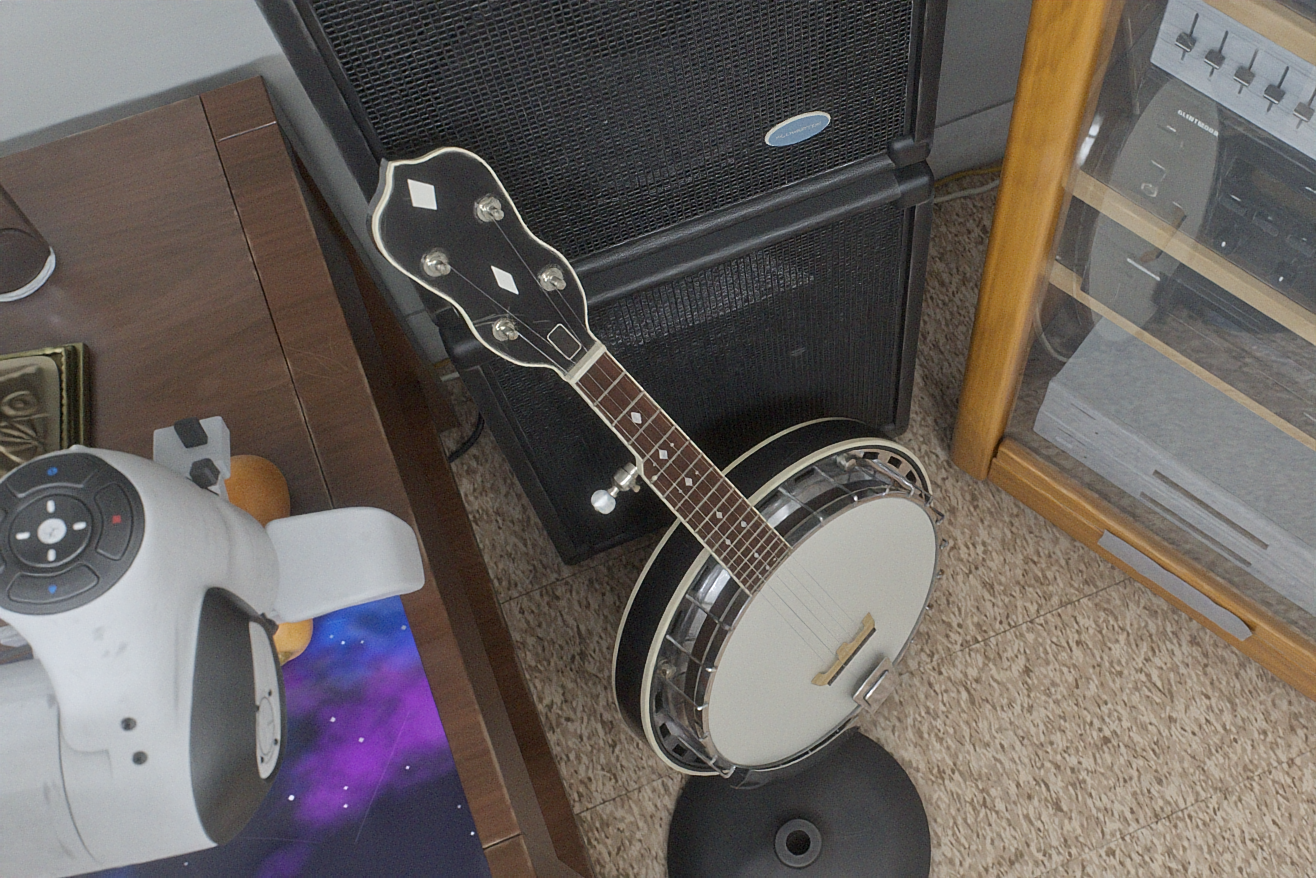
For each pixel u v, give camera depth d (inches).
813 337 52.53
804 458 50.08
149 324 40.57
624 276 43.90
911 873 56.66
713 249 44.31
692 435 59.82
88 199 42.00
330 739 36.40
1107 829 58.32
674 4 38.12
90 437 39.29
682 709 51.08
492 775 36.19
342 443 39.39
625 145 38.85
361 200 54.05
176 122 43.04
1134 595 61.97
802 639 52.30
